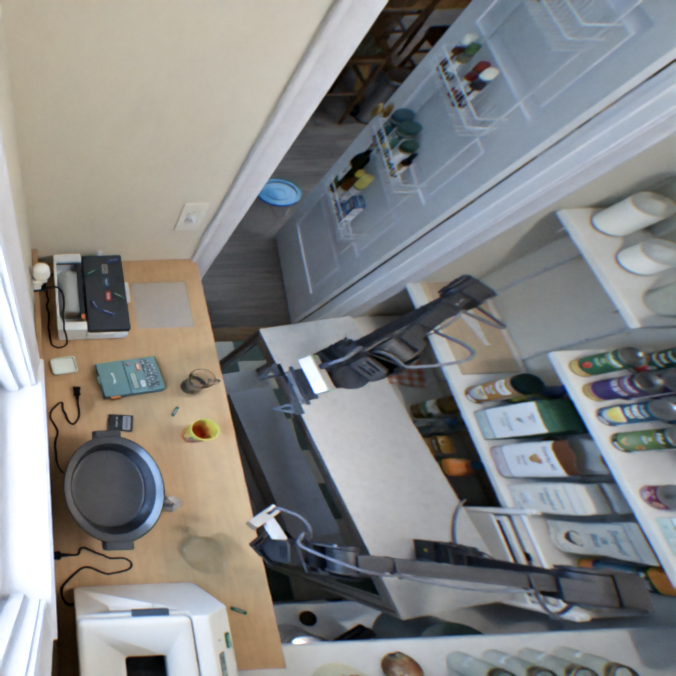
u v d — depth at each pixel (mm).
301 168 2834
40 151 973
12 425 875
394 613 1162
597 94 1018
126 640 777
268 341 1451
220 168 1048
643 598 697
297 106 869
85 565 1097
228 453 1207
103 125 910
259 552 923
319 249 2141
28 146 957
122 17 701
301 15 709
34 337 756
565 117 1083
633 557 1146
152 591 992
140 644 775
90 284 1318
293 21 718
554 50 1042
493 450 1415
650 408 1032
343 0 675
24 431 870
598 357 1129
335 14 695
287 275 2439
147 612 808
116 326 1262
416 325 773
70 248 1373
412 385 1898
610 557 1308
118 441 1051
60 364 1307
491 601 1154
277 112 878
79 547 1113
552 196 1190
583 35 1055
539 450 1278
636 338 1258
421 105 1536
